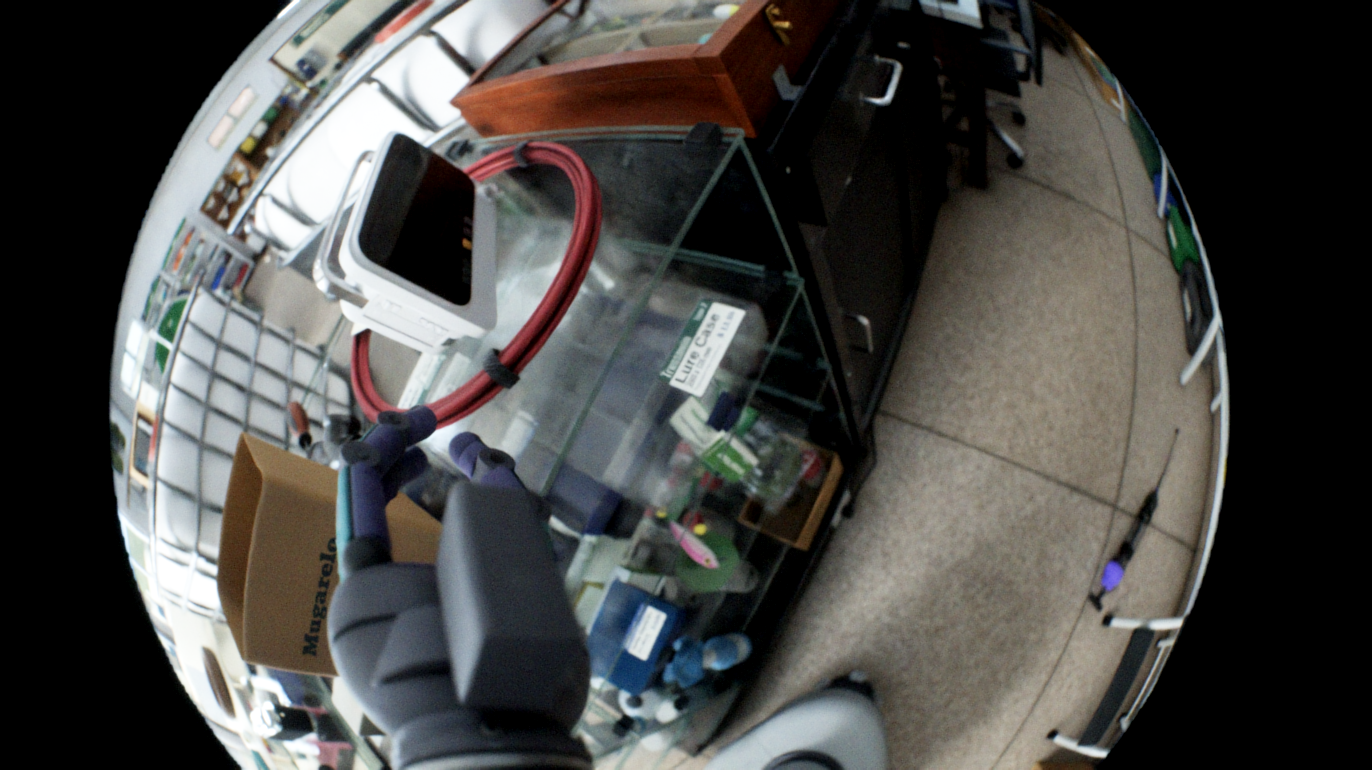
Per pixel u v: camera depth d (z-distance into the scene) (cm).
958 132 114.1
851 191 59.7
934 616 99.3
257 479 21.9
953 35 78.9
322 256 23.9
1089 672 70.7
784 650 111.3
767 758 80.2
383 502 10.3
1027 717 75.9
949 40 81.8
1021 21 74.6
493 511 7.3
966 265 123.2
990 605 93.8
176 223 334.8
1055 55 124.0
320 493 20.4
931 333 122.2
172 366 92.2
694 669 76.9
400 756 5.4
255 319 150.8
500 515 7.3
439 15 47.2
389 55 51.9
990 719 81.4
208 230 415.9
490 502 7.5
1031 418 103.4
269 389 148.1
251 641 15.7
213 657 106.7
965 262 123.5
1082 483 91.4
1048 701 74.5
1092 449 92.3
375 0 219.9
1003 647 88.0
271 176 66.1
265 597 16.9
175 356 95.1
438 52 58.5
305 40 187.7
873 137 62.0
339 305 270.1
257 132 293.9
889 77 59.0
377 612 7.2
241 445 20.7
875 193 69.4
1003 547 97.2
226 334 131.3
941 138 107.9
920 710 91.3
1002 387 109.4
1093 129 109.2
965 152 133.6
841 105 39.8
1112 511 84.1
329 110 58.0
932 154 101.5
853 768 72.5
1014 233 118.7
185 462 90.7
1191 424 71.4
